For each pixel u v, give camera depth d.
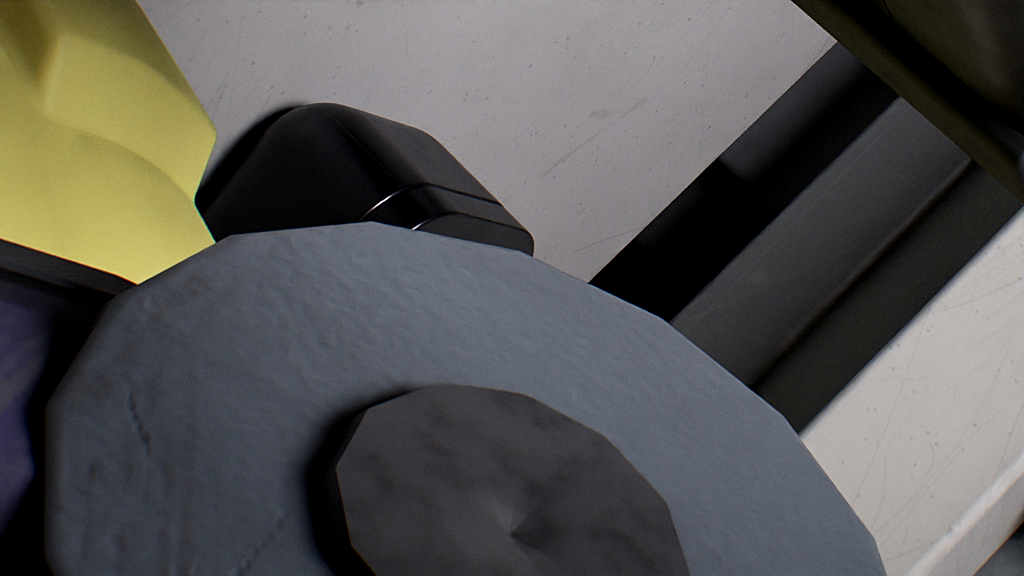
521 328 0.057
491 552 0.050
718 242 0.616
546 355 0.056
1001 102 0.234
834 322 0.567
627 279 2.500
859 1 0.245
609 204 0.559
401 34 0.452
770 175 0.607
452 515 0.050
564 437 0.053
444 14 0.458
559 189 0.536
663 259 0.616
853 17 0.244
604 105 0.527
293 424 0.051
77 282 0.054
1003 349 0.521
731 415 0.057
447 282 0.057
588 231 0.560
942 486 0.511
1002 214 0.571
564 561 0.051
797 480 0.057
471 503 0.051
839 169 0.579
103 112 0.270
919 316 0.528
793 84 0.617
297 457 0.050
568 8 0.490
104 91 0.269
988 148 0.237
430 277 0.057
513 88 0.494
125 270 0.255
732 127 0.581
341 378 0.053
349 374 0.053
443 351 0.055
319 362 0.053
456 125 0.487
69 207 0.253
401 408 0.052
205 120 0.296
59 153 0.258
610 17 0.505
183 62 0.410
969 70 0.231
